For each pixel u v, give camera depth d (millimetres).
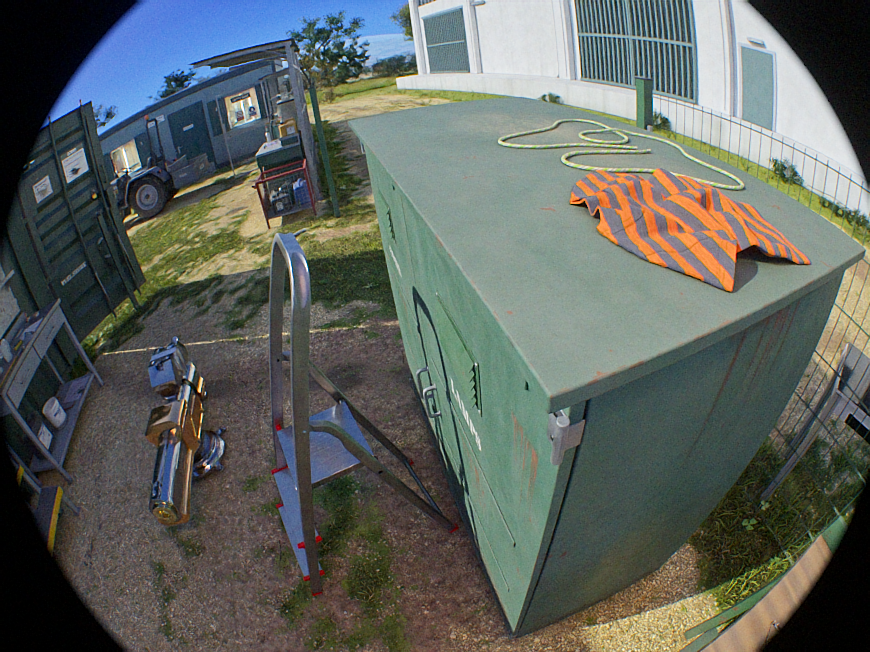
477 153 735
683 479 582
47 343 1859
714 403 441
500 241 432
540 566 593
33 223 2120
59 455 1753
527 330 313
